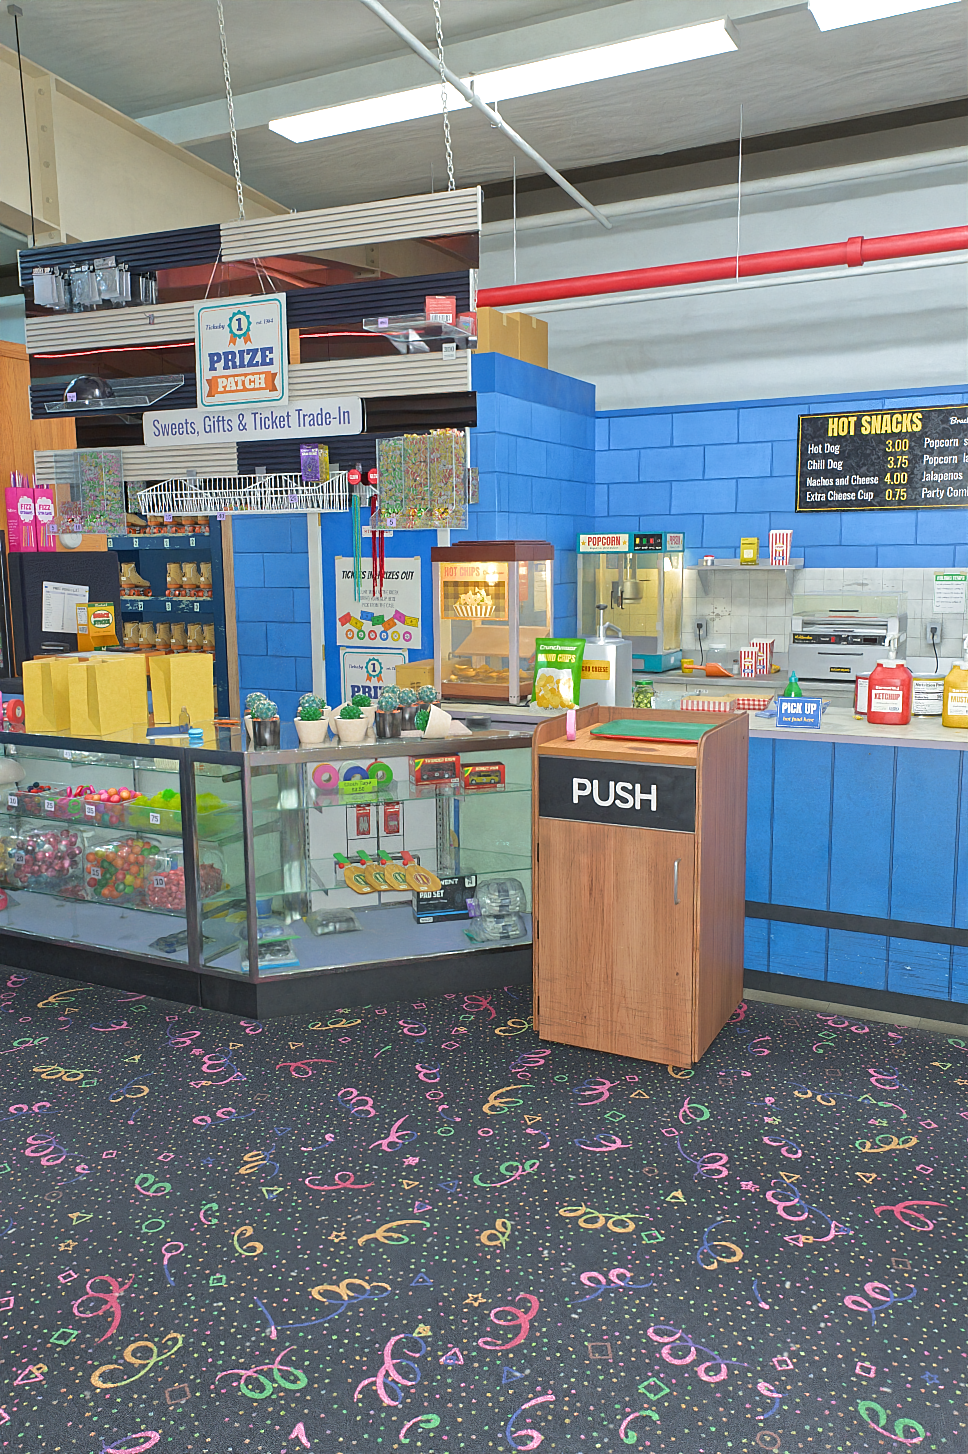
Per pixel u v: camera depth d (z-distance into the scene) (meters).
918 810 3.858
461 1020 4.020
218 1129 3.288
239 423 4.956
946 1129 3.246
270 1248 2.727
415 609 6.338
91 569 5.813
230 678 7.000
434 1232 2.781
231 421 4.970
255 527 6.759
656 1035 3.616
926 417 6.313
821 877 4.038
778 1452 2.106
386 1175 3.035
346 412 4.751
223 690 7.033
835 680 6.277
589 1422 2.180
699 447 6.916
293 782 4.565
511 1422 2.182
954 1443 2.126
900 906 3.929
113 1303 2.540
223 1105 3.429
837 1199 2.905
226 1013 4.108
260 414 4.909
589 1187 2.968
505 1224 2.811
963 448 6.250
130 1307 2.525
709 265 6.419
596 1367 2.323
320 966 4.096
